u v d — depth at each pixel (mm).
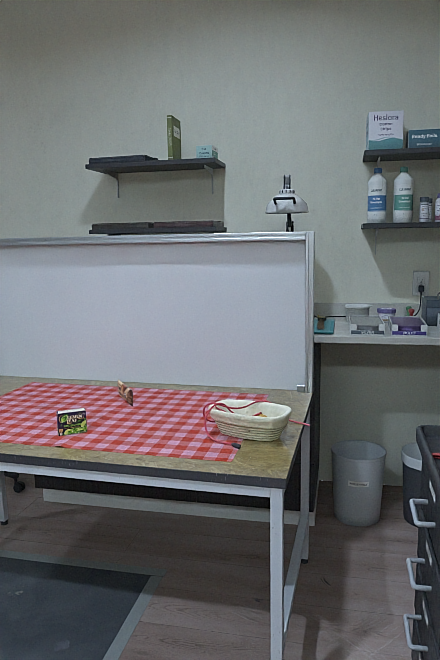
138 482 1469
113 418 1838
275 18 2635
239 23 2674
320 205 2735
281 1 2616
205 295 2168
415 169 2614
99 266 2258
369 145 2452
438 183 2602
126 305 2257
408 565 1185
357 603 1960
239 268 2117
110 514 2642
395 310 2570
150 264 2202
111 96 2869
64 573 2169
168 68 2783
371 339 2221
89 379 2356
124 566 2211
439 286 2678
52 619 1901
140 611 1937
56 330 2356
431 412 2786
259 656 1718
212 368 2211
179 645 1772
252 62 2691
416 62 2535
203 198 2855
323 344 2847
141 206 2933
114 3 2786
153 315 2235
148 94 2826
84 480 2637
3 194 3094
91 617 1909
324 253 2770
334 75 2621
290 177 2484
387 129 2427
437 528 1058
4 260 2361
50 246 2297
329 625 1851
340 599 1984
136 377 2300
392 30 2534
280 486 1362
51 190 3028
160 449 1558
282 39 2644
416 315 2707
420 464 2390
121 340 2289
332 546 2331
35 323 2375
